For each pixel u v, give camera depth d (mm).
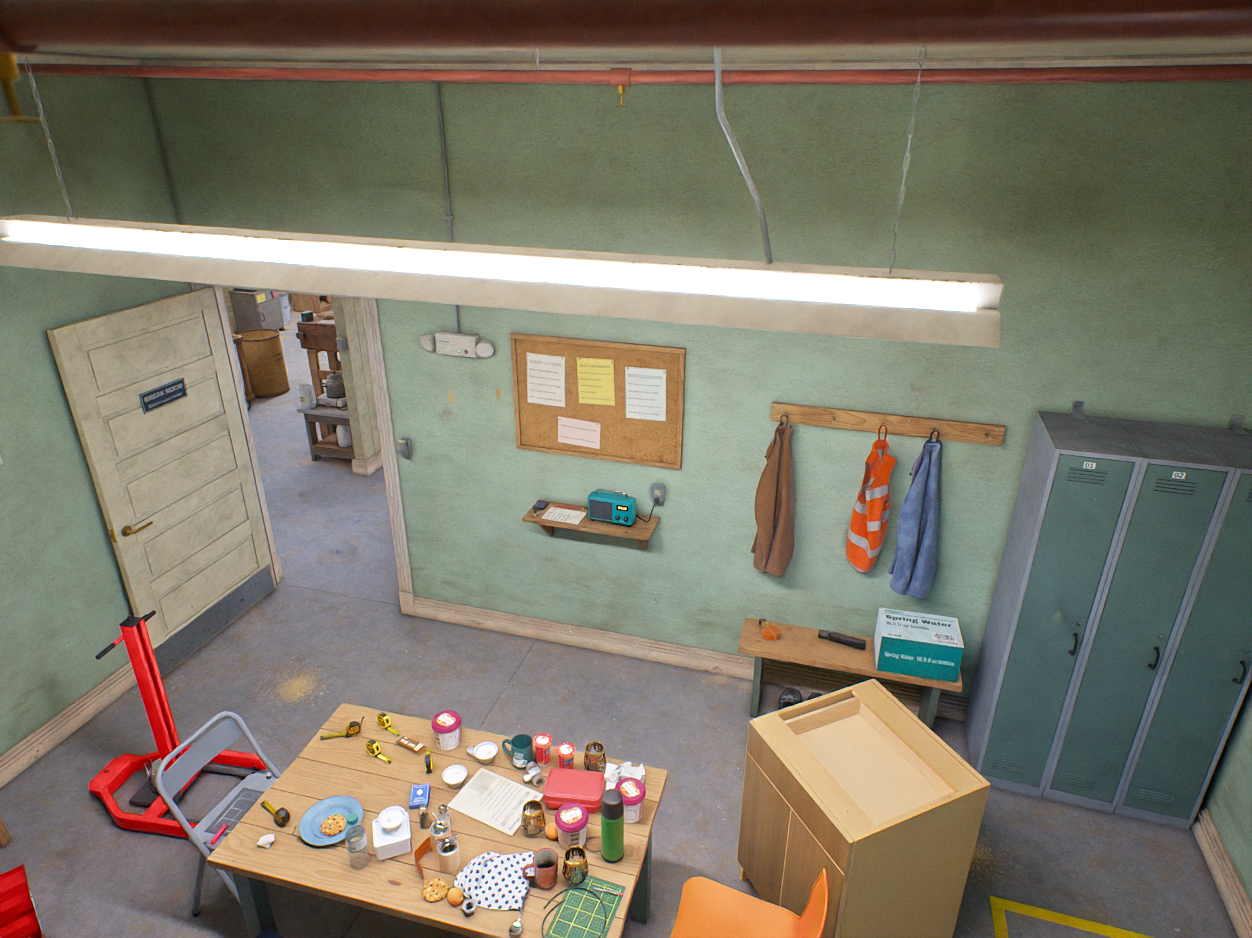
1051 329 3489
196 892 3240
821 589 4318
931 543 3854
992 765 3897
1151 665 3462
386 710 4408
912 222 3470
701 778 3985
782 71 2122
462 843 2752
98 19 629
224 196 4373
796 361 3855
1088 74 1940
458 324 4267
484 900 2549
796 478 4099
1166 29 456
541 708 4428
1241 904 3305
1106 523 3281
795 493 4134
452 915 2515
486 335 4267
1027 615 3536
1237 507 3120
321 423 7789
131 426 4226
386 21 568
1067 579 3421
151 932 3260
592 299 1656
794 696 4439
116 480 4178
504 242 4028
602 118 3656
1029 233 3365
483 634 5030
